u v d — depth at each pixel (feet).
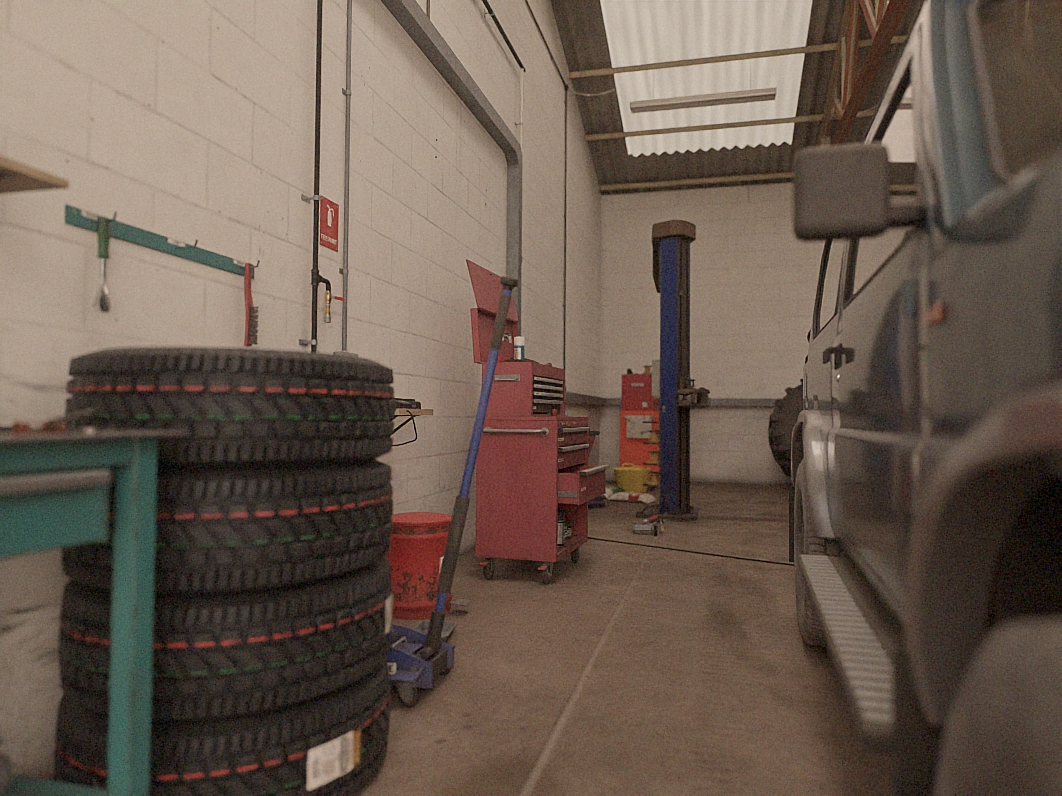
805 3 22.684
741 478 31.389
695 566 14.293
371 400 5.753
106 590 5.124
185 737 4.833
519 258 18.370
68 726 5.068
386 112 11.727
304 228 9.402
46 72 5.790
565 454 13.277
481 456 13.040
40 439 3.568
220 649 4.906
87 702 4.974
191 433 4.881
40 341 5.739
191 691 4.826
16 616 5.543
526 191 20.299
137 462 4.334
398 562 10.506
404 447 12.402
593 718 7.087
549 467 12.634
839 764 6.186
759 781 5.888
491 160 17.162
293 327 9.159
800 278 31.053
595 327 31.734
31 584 5.664
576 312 27.473
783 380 31.092
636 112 25.765
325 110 9.905
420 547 10.496
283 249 8.948
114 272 6.442
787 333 31.112
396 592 10.502
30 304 5.655
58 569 5.896
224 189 7.878
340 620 5.386
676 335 21.191
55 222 5.869
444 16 14.213
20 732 5.575
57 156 5.886
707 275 32.012
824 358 7.284
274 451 5.060
